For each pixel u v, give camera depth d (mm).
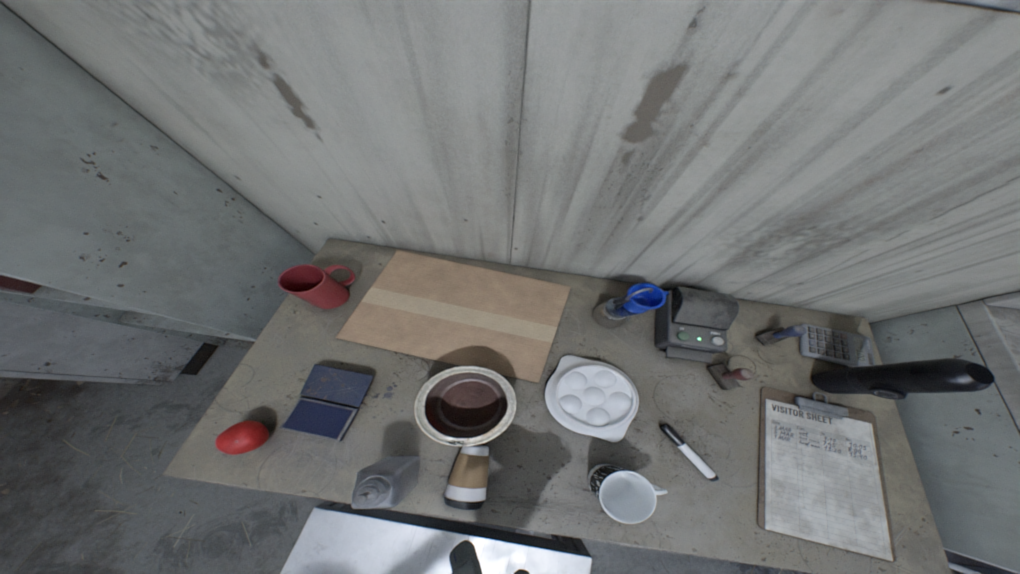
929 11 214
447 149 398
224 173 519
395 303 626
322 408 518
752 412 576
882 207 387
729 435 554
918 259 475
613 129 336
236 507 1039
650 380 591
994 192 344
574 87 299
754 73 266
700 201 422
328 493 473
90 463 1069
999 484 482
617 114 319
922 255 464
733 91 282
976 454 512
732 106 295
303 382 547
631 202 444
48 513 999
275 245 677
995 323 530
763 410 576
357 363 569
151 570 953
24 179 337
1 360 742
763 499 507
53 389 1168
